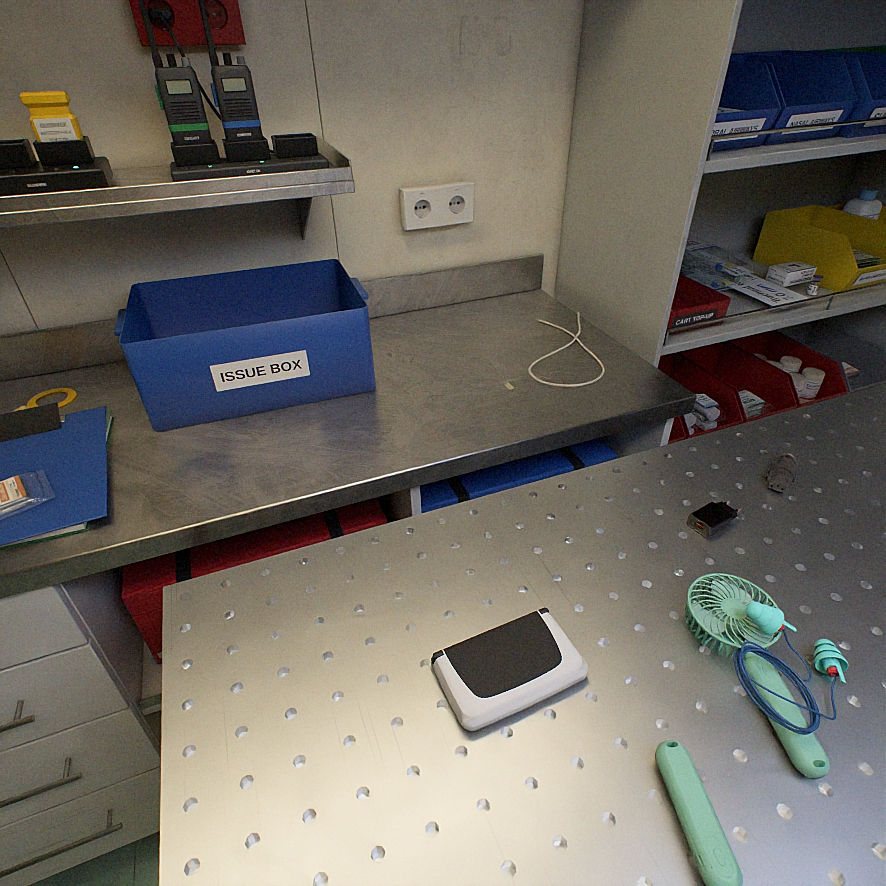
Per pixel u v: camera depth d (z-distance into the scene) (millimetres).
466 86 1193
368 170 1210
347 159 948
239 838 517
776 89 1076
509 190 1350
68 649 871
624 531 815
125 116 1016
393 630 689
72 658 878
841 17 1420
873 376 1767
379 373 1161
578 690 624
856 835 513
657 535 808
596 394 1081
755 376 1716
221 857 506
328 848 510
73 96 977
